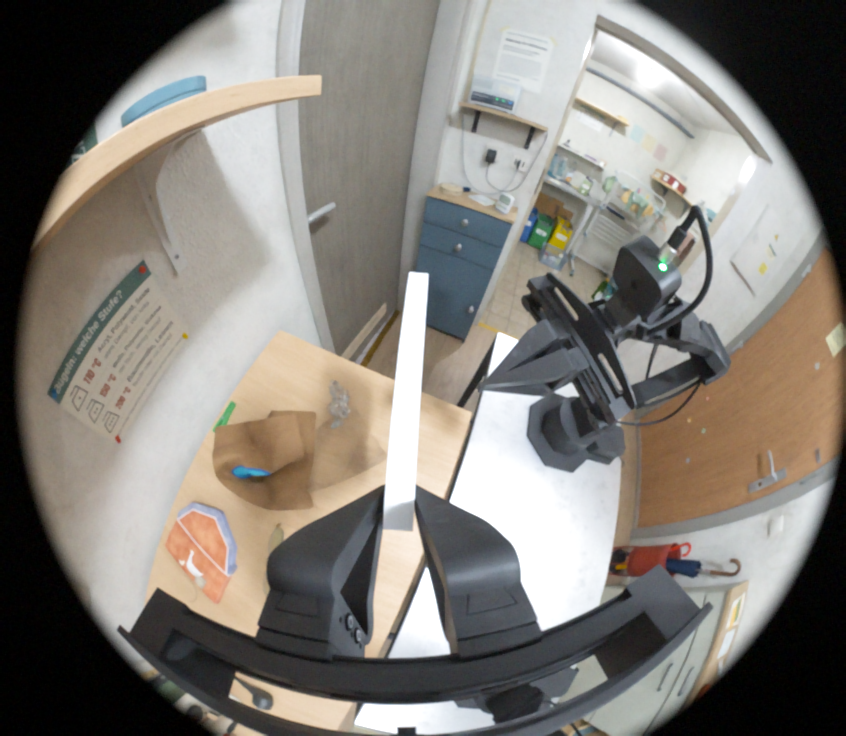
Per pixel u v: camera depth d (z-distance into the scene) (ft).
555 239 8.003
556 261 8.101
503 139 2.562
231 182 0.723
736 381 2.301
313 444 1.236
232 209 0.822
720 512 1.771
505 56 1.439
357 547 0.217
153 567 0.545
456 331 5.212
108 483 0.402
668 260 0.343
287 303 1.630
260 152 0.761
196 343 0.944
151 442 0.720
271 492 1.046
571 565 1.334
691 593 1.153
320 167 1.695
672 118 2.590
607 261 8.683
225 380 1.252
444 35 1.179
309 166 1.578
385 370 4.866
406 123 2.262
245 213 0.915
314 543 0.185
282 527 0.984
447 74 1.695
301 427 1.252
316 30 0.503
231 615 0.617
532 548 1.399
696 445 2.974
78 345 0.251
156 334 0.661
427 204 3.229
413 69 1.565
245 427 1.126
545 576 1.288
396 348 5.170
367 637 0.178
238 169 0.712
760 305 1.728
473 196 3.201
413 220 3.778
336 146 1.675
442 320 5.104
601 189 6.517
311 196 1.833
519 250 8.287
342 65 0.973
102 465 0.381
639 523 3.607
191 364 0.944
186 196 0.540
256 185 0.875
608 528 1.498
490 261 3.663
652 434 4.424
